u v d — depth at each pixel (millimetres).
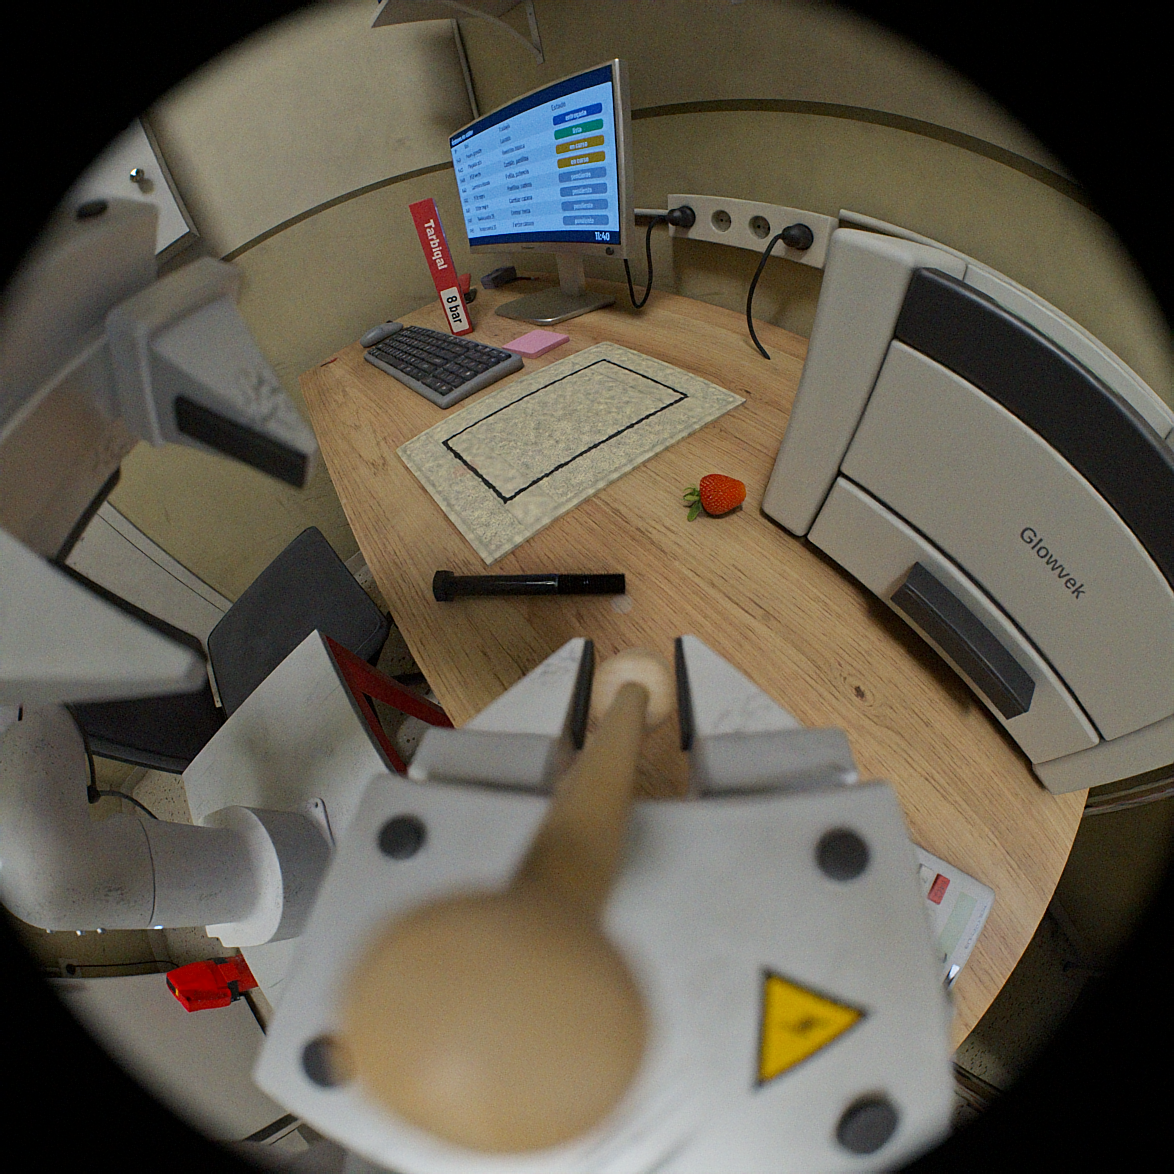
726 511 276
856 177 207
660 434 344
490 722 71
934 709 185
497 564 293
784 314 467
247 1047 322
